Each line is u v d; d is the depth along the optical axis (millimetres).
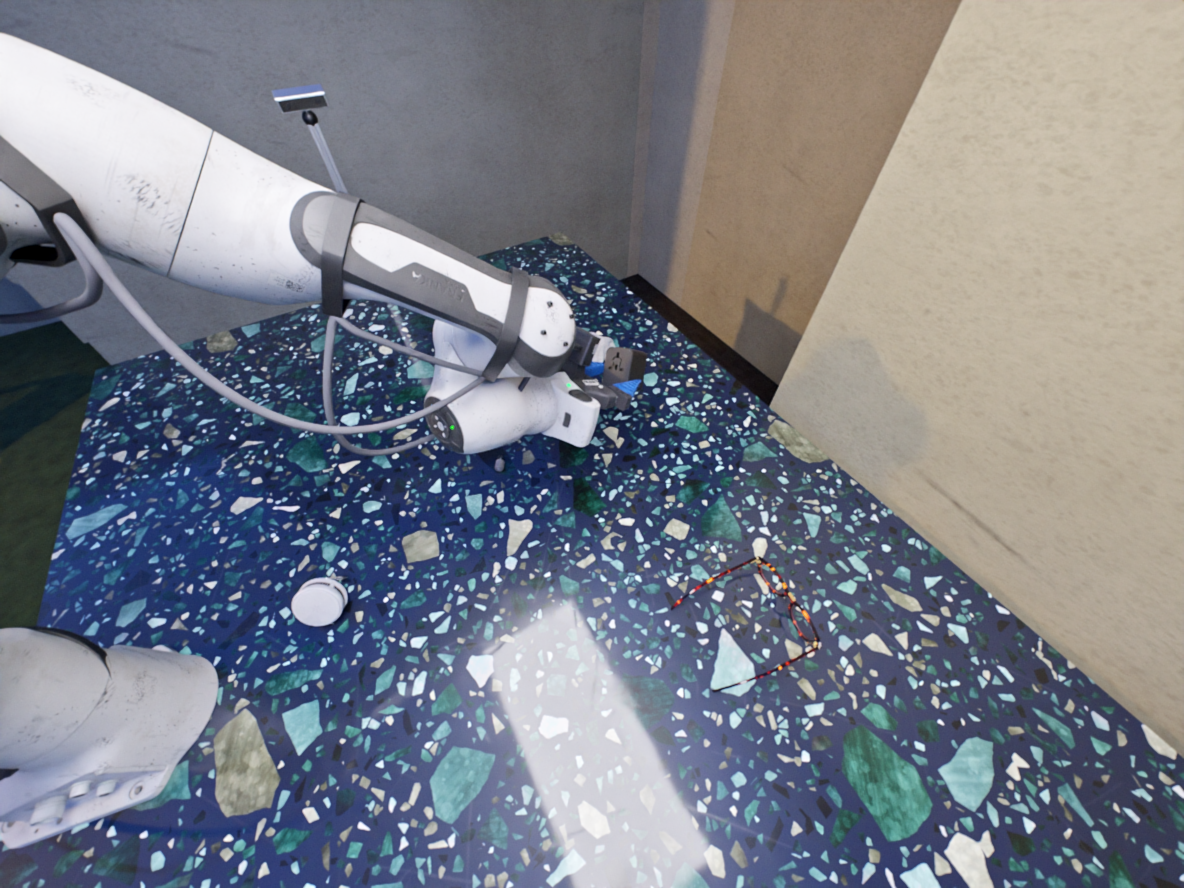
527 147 1755
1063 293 451
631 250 2404
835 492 730
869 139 1226
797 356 792
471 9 1382
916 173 520
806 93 1323
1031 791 479
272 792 492
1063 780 484
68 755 423
